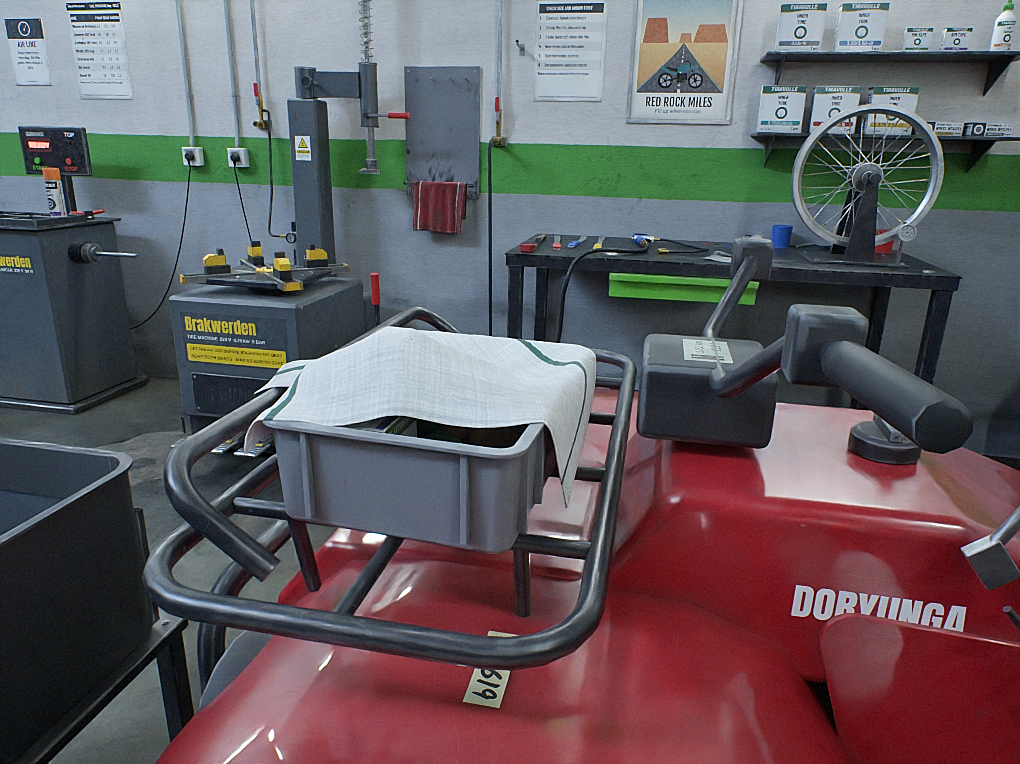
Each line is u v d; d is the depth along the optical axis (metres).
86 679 0.907
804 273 2.337
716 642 0.658
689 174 2.953
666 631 0.655
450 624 0.657
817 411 0.895
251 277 2.713
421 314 1.162
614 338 3.229
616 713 0.555
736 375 0.639
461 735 0.530
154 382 3.712
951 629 0.653
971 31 2.507
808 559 0.662
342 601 0.526
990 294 2.856
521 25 2.913
